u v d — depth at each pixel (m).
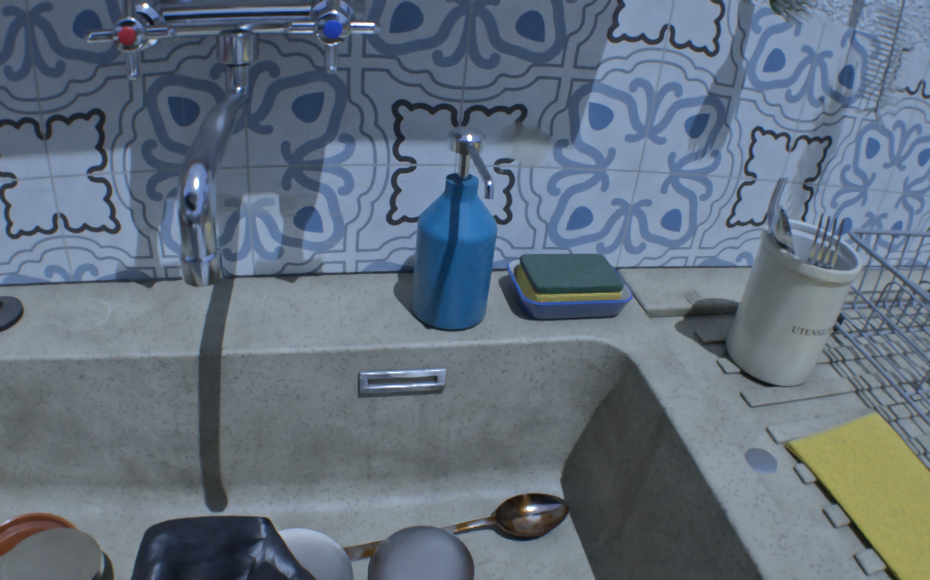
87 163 0.547
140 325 0.565
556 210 0.682
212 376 0.559
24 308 0.564
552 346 0.617
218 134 0.357
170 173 0.573
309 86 0.558
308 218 0.631
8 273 0.586
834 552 0.430
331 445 0.632
